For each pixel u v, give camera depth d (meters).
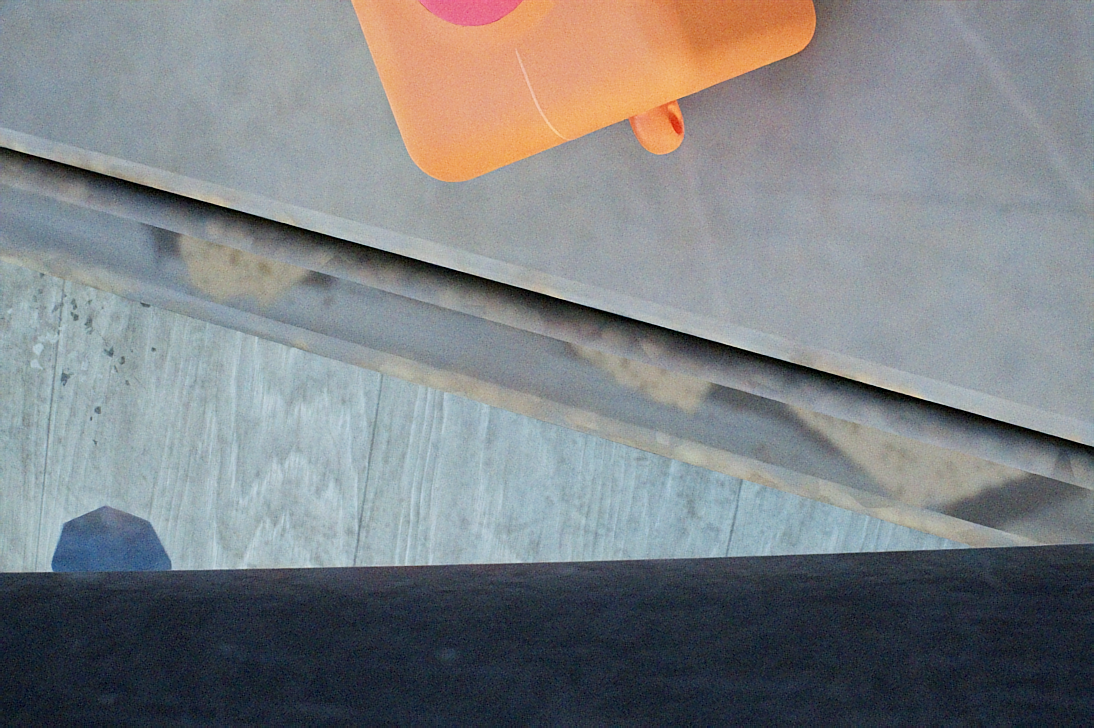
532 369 0.281
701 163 0.266
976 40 0.251
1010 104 0.251
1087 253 0.252
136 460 1.275
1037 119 0.250
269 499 1.248
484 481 1.196
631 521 1.170
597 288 0.275
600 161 0.271
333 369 1.215
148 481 1.275
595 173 0.271
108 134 0.295
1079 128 0.249
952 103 0.254
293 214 0.288
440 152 0.225
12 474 1.310
